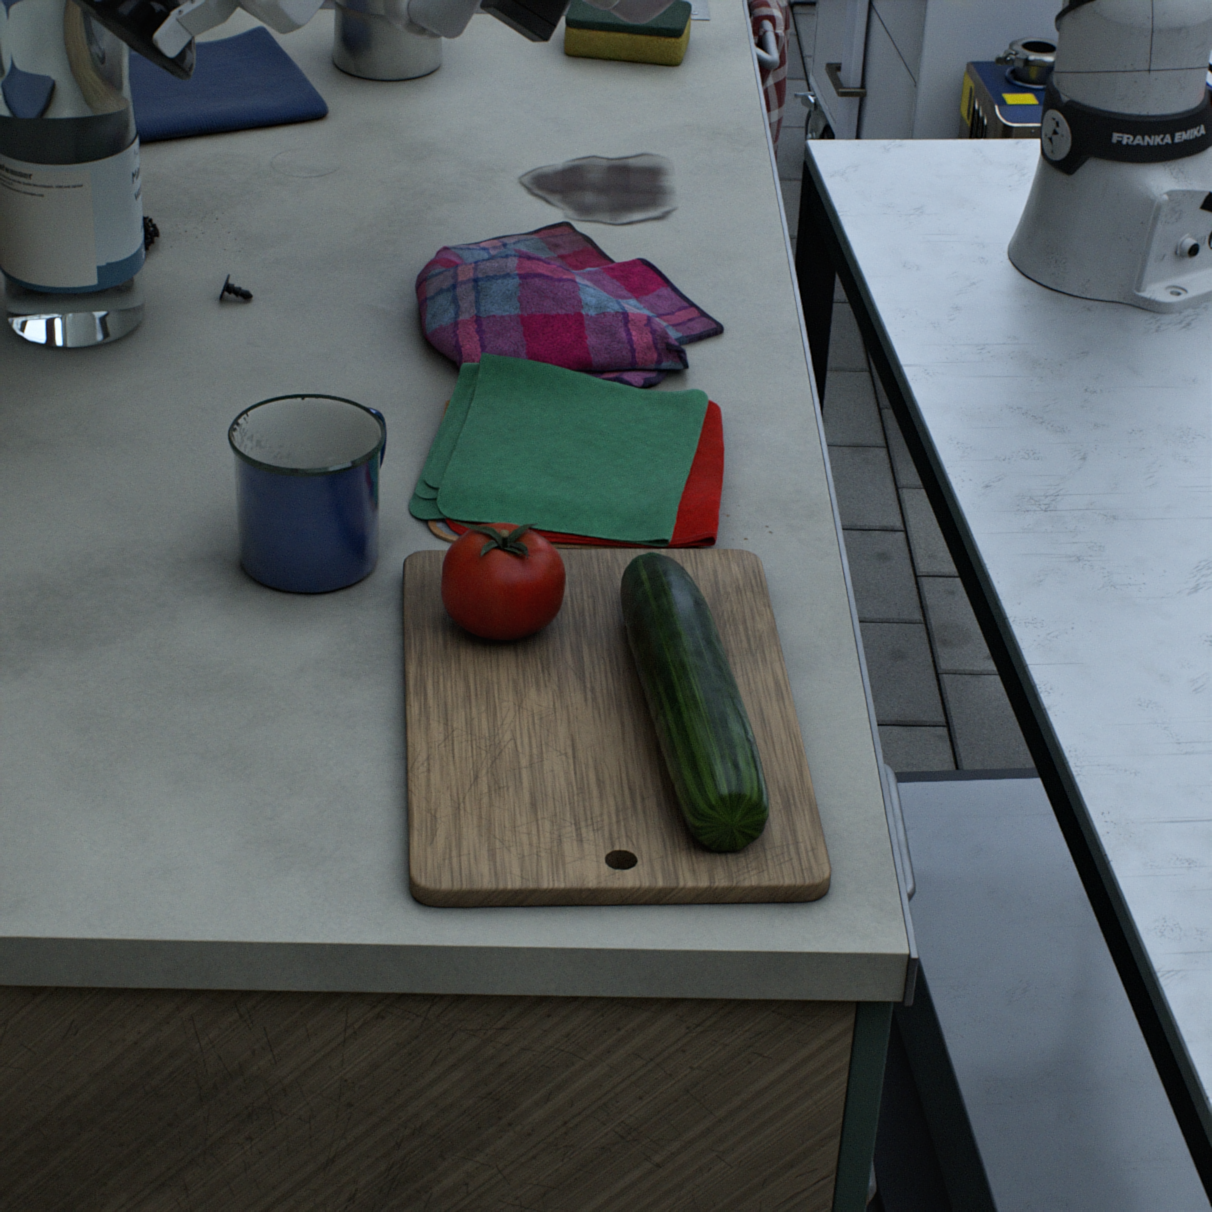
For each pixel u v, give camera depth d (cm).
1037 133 322.3
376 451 147.2
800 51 454.1
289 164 197.7
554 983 127.0
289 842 131.5
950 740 290.4
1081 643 162.4
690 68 216.2
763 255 188.1
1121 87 193.8
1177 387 190.1
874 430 345.0
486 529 143.9
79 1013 128.8
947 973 219.0
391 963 126.2
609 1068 131.3
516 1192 135.8
